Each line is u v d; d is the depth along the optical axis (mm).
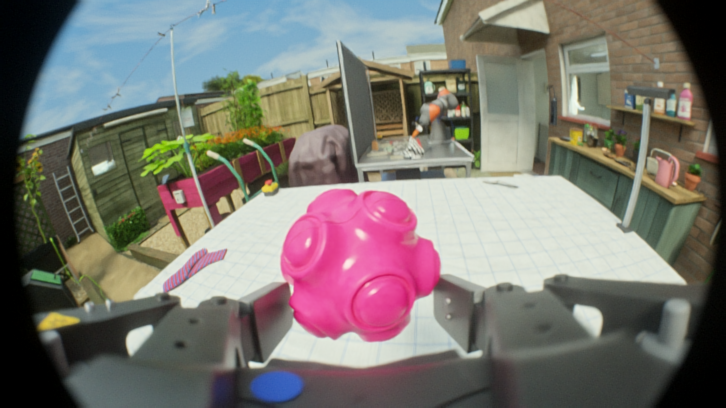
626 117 933
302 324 75
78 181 2230
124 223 2644
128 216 2871
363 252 73
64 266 1029
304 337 378
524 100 2969
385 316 65
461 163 1769
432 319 385
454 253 558
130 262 2132
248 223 897
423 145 2386
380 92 3942
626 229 412
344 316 69
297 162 2135
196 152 2025
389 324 68
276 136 2962
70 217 2095
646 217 603
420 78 3709
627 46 633
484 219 685
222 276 569
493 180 987
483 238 593
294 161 2133
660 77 442
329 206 92
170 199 1793
